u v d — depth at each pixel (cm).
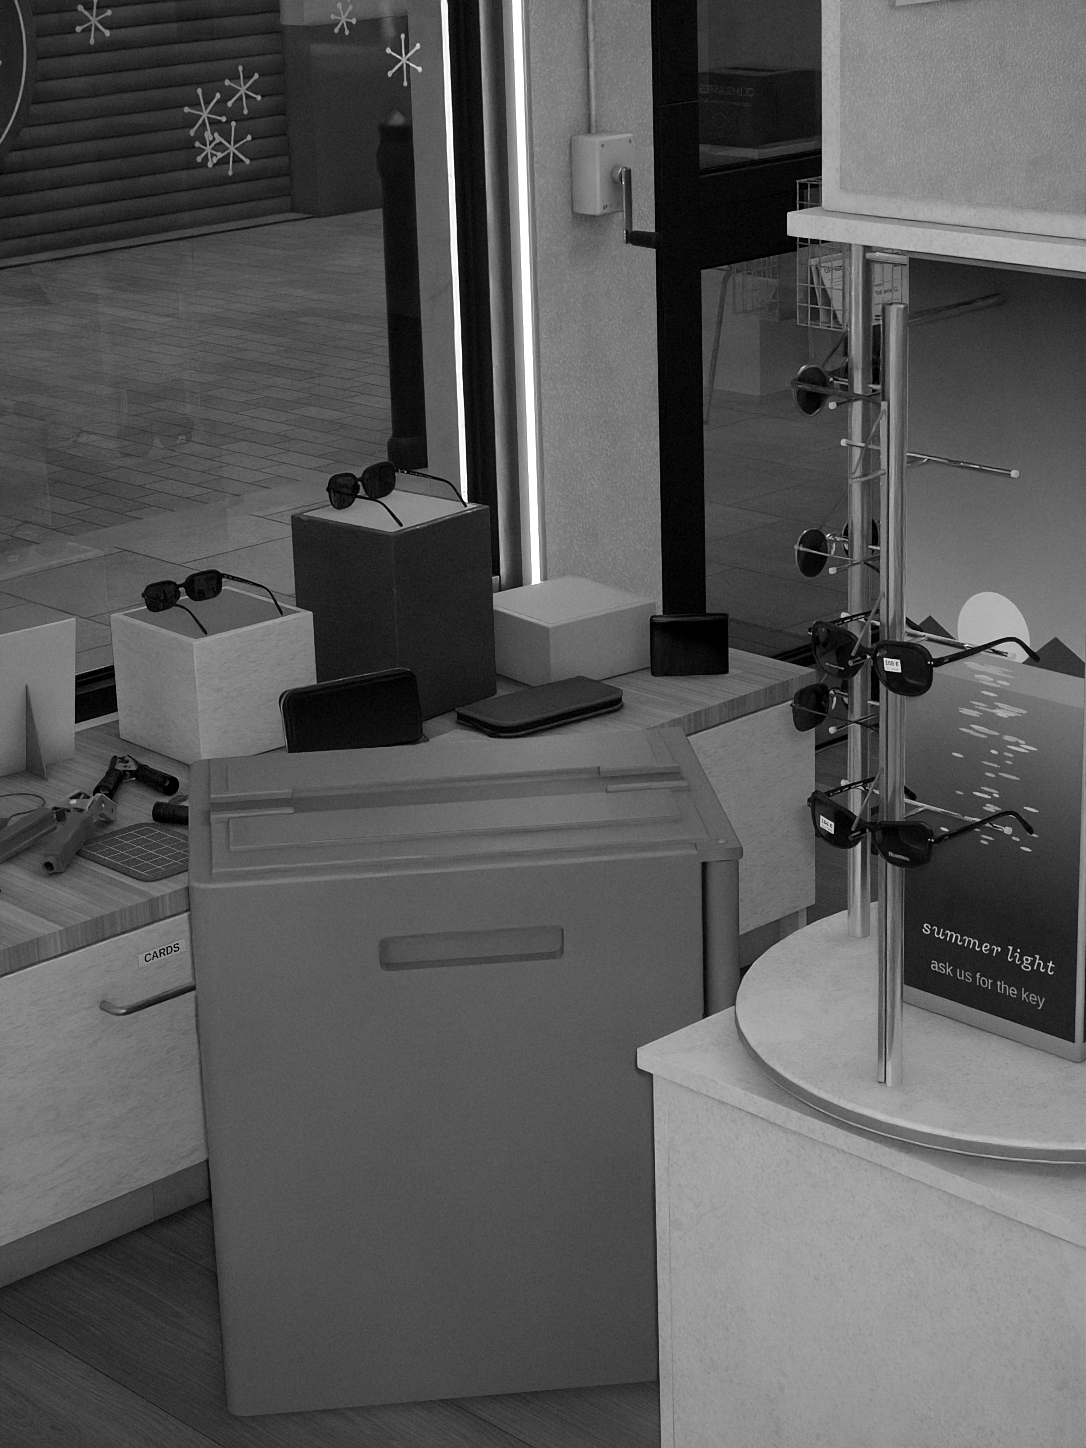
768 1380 269.2
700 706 417.1
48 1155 350.8
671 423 492.1
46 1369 339.1
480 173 451.7
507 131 452.3
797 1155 259.1
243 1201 320.0
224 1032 313.6
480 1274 325.9
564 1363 330.6
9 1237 349.2
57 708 399.1
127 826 377.7
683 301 488.0
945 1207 247.4
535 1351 329.7
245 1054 314.6
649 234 454.8
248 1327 324.8
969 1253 246.6
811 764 435.4
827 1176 257.0
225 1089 315.6
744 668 433.5
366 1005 314.4
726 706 419.4
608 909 314.1
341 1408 329.1
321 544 412.1
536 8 447.4
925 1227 249.7
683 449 495.4
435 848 314.1
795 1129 257.1
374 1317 326.1
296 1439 323.3
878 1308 256.3
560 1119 321.2
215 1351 341.8
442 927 312.6
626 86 463.9
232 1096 316.0
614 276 470.8
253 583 406.8
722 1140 265.9
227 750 399.1
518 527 471.6
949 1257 248.5
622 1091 320.9
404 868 310.8
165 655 397.3
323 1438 323.4
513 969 315.0
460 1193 322.6
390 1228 323.0
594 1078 320.1
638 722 411.2
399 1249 323.9
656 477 487.3
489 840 315.9
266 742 403.3
